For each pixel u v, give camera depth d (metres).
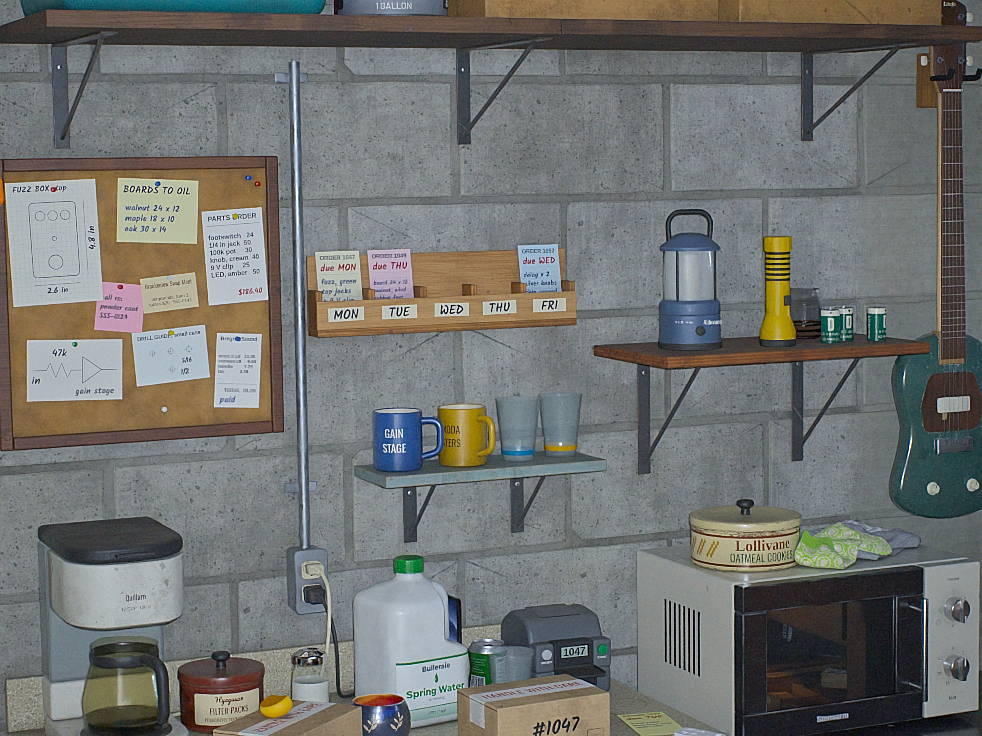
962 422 3.863
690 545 3.607
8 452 3.220
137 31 2.923
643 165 3.634
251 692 3.236
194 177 3.289
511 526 3.582
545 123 3.549
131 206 3.250
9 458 3.222
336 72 3.388
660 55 3.629
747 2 3.281
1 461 3.217
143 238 3.262
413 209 3.463
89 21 2.834
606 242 3.617
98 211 3.231
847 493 3.868
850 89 3.622
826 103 3.777
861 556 3.447
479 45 3.385
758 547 3.359
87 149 3.231
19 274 3.188
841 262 3.819
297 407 3.381
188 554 3.354
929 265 3.900
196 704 3.221
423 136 3.460
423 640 3.224
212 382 3.330
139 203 3.255
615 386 3.648
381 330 3.402
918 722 3.449
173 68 3.276
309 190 3.386
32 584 3.254
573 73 3.564
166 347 3.293
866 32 3.349
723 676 3.324
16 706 3.238
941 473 3.853
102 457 3.283
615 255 3.626
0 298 3.173
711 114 3.681
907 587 3.383
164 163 3.260
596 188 3.600
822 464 3.839
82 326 3.236
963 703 3.450
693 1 3.254
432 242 3.482
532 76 3.537
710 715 3.369
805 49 3.647
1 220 3.164
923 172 3.878
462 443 3.405
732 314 3.733
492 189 3.519
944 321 3.824
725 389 3.741
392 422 3.356
